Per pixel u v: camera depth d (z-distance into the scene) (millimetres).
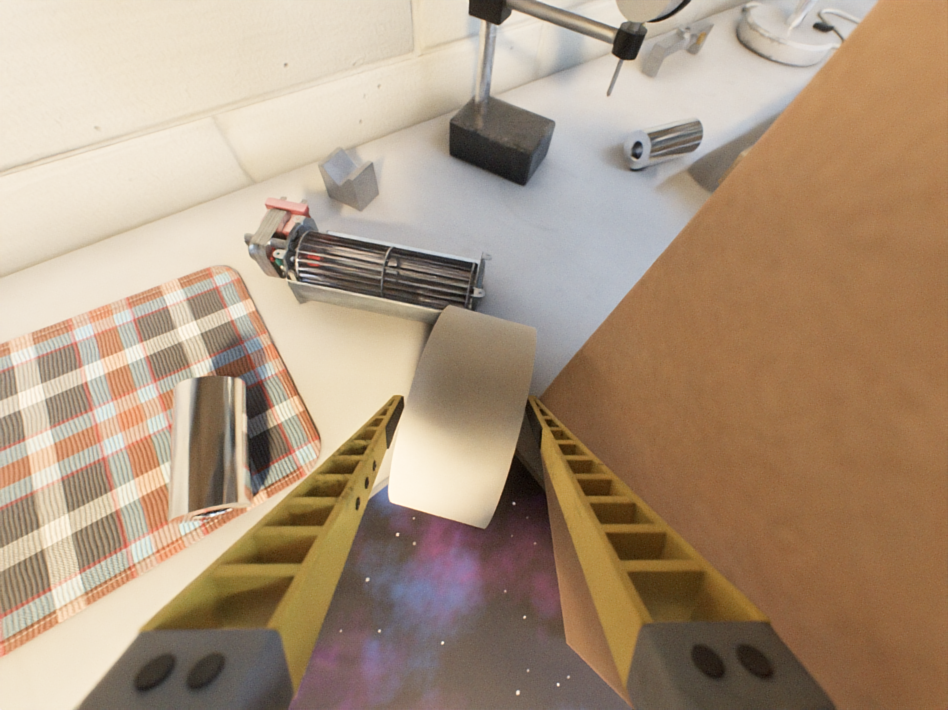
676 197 393
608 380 149
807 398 69
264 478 228
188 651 52
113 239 302
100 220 295
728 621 58
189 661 51
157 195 307
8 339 256
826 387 66
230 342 267
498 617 207
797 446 71
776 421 75
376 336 283
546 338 296
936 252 51
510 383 147
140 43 237
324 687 187
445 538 223
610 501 89
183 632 55
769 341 77
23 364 246
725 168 425
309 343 275
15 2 197
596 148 420
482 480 144
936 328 51
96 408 237
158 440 232
